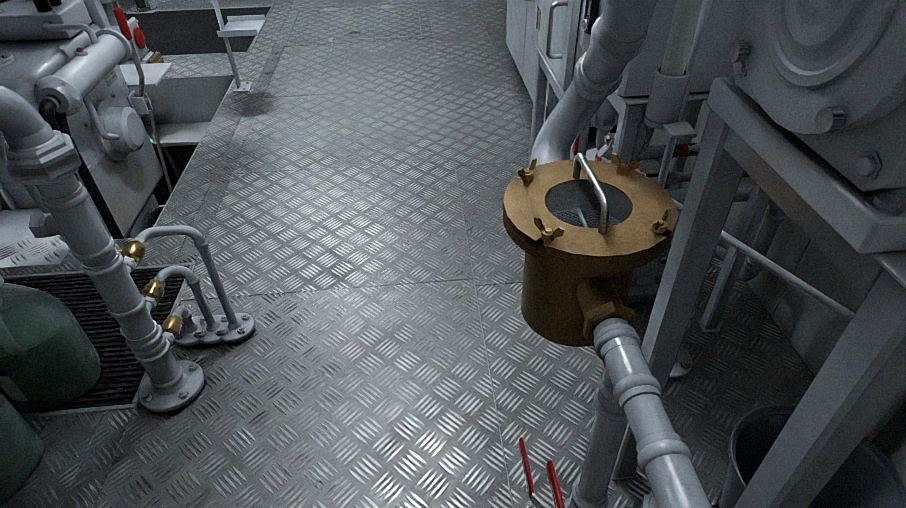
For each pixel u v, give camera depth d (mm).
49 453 1140
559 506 601
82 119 1960
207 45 2977
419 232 1674
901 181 381
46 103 1671
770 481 562
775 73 464
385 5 3431
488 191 1836
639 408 496
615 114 1159
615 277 628
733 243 792
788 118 451
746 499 609
